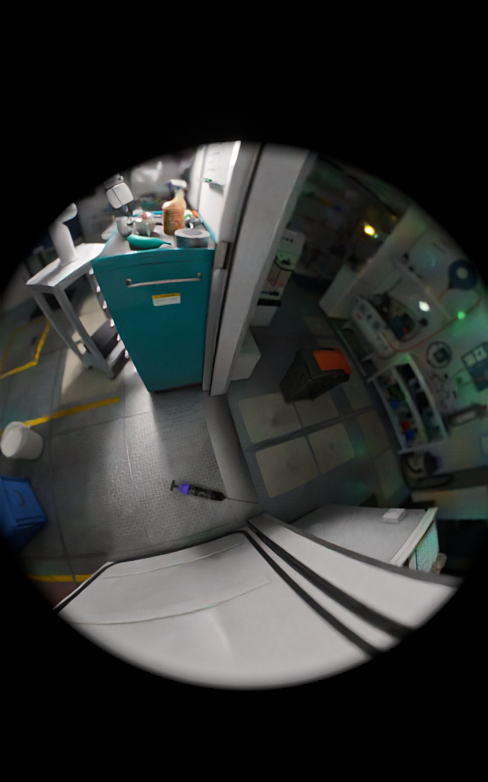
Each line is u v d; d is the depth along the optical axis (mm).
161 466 1071
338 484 1349
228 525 1043
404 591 174
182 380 1160
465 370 1028
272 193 248
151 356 832
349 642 140
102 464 957
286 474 1269
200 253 441
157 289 511
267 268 486
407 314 1326
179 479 1073
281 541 640
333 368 1086
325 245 2393
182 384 1208
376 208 1505
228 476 1160
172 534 933
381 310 1546
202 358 1011
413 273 1156
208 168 361
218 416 1295
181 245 415
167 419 1191
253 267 471
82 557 683
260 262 458
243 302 609
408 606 137
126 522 877
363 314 1712
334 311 2128
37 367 984
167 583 510
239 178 222
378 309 1618
